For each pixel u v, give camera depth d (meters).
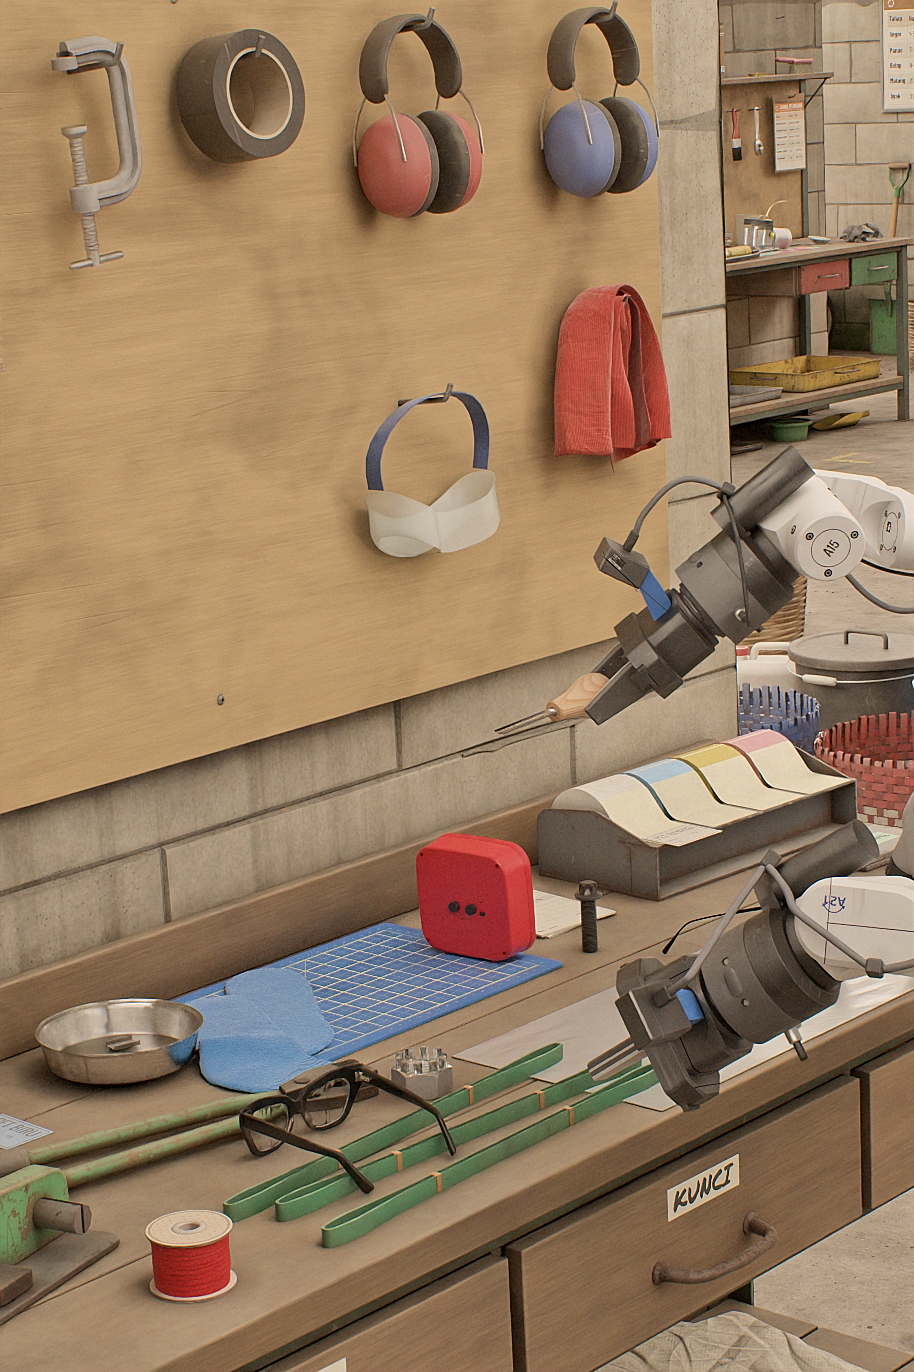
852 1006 2.658
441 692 3.052
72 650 2.618
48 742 2.609
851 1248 4.204
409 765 3.028
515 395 3.034
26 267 2.530
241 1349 2.061
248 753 2.848
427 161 2.772
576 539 3.135
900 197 15.347
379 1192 2.285
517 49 2.975
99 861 2.720
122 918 2.750
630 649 2.580
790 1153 2.569
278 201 2.747
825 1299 4.040
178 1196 2.296
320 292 2.802
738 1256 2.452
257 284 2.739
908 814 2.947
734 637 2.589
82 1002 2.691
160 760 2.714
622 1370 3.172
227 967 2.828
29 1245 2.174
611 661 2.650
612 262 3.128
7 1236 2.149
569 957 2.845
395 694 2.947
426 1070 2.512
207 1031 2.653
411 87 2.865
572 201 3.067
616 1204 2.385
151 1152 2.350
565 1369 2.359
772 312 12.976
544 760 3.190
